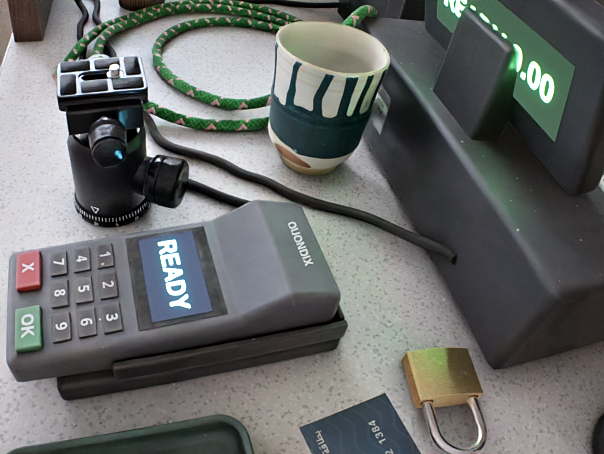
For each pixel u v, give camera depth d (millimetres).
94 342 233
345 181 402
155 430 231
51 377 234
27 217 324
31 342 224
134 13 525
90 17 528
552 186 300
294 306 255
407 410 277
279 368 283
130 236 279
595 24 211
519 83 286
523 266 260
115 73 278
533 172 306
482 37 294
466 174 302
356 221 373
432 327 319
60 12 528
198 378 270
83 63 282
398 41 401
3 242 307
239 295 260
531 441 274
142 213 340
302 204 376
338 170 410
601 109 224
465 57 312
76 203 329
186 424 236
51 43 479
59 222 326
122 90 270
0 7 1264
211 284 263
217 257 276
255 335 264
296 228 286
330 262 342
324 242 354
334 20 612
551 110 263
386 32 409
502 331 281
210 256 275
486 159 306
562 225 276
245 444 234
